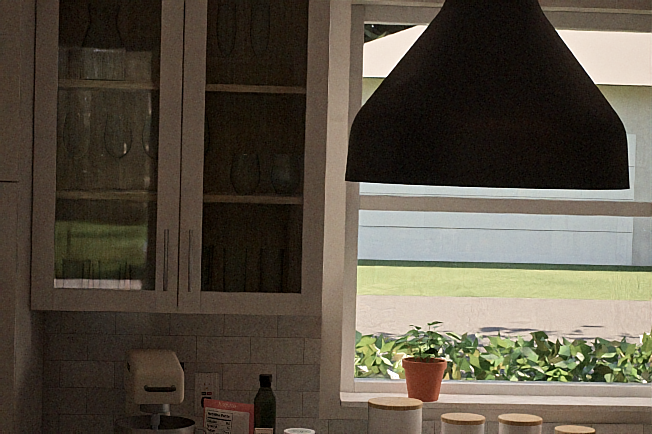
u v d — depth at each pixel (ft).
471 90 4.514
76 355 13.887
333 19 13.931
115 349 13.908
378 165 4.606
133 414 13.173
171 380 12.476
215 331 13.962
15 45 11.810
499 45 4.607
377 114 4.658
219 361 13.978
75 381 13.897
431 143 4.485
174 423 13.072
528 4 4.742
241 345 13.984
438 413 14.168
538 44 4.645
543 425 14.210
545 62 4.607
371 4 14.323
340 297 14.055
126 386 13.150
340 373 14.088
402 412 13.401
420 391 14.038
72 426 13.915
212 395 13.966
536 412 14.230
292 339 14.014
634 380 22.578
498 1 4.705
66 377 13.890
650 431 14.282
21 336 12.289
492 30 4.642
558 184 4.463
